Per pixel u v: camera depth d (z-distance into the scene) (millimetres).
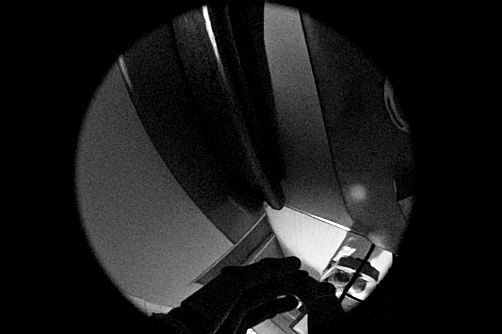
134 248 872
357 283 516
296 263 120
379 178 188
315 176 971
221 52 395
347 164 255
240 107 598
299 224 1660
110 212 695
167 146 829
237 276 91
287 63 542
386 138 136
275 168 1339
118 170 743
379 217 218
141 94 535
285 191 1455
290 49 456
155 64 477
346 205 320
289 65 545
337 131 232
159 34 340
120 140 712
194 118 886
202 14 229
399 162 126
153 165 989
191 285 1443
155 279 1030
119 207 770
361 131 182
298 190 1258
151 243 1026
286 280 118
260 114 967
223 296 58
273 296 101
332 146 266
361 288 454
